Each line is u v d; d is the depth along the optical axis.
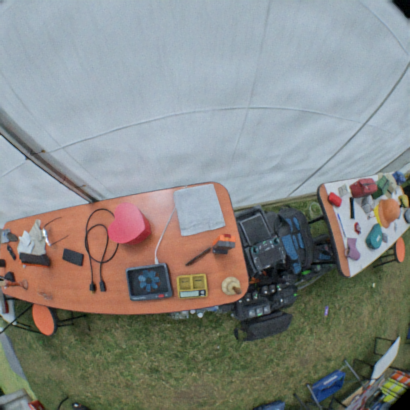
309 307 1.162
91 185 0.691
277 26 0.192
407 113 0.304
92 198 0.801
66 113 0.319
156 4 0.146
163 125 0.465
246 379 0.920
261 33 0.217
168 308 0.611
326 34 0.172
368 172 1.176
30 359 0.754
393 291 1.004
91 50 0.200
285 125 0.527
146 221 0.707
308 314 1.135
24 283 0.582
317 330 1.052
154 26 0.192
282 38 0.220
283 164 0.820
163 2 0.144
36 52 0.132
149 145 0.537
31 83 0.191
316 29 0.169
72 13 0.102
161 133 0.495
